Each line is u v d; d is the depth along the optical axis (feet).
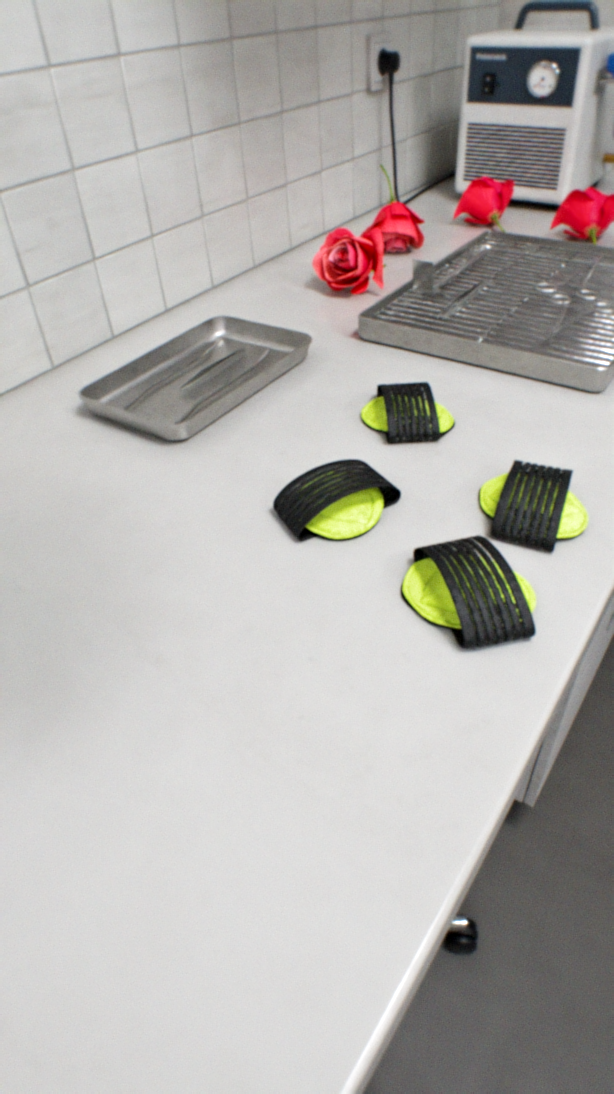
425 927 1.053
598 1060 3.229
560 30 3.754
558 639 1.484
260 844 1.173
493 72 3.682
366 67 3.642
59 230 2.492
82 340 2.753
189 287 3.143
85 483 2.056
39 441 2.265
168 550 1.792
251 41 2.918
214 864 1.150
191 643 1.538
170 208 2.886
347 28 3.403
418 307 2.769
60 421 2.360
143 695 1.434
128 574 1.729
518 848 4.075
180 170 2.857
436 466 2.016
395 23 3.717
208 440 2.202
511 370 2.412
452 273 2.968
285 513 1.813
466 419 2.211
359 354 2.624
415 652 1.481
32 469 2.135
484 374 2.443
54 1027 0.972
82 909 1.103
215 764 1.299
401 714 1.361
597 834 4.106
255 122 3.115
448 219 3.961
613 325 2.688
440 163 4.697
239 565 1.731
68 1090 0.911
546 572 1.646
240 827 1.199
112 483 2.047
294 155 3.419
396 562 1.705
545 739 3.515
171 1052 0.942
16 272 2.410
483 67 3.696
